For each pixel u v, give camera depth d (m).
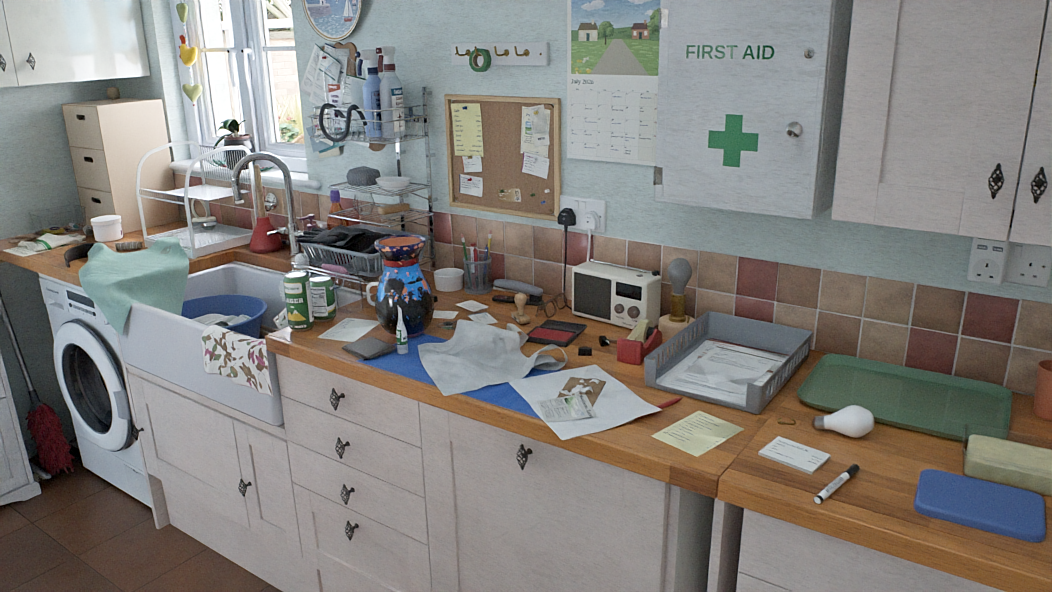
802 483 1.297
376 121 2.165
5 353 3.098
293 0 2.516
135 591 2.444
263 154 2.556
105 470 3.013
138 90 3.188
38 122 3.050
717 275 1.915
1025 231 1.298
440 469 1.764
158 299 2.543
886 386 1.632
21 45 2.690
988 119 1.285
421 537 1.875
